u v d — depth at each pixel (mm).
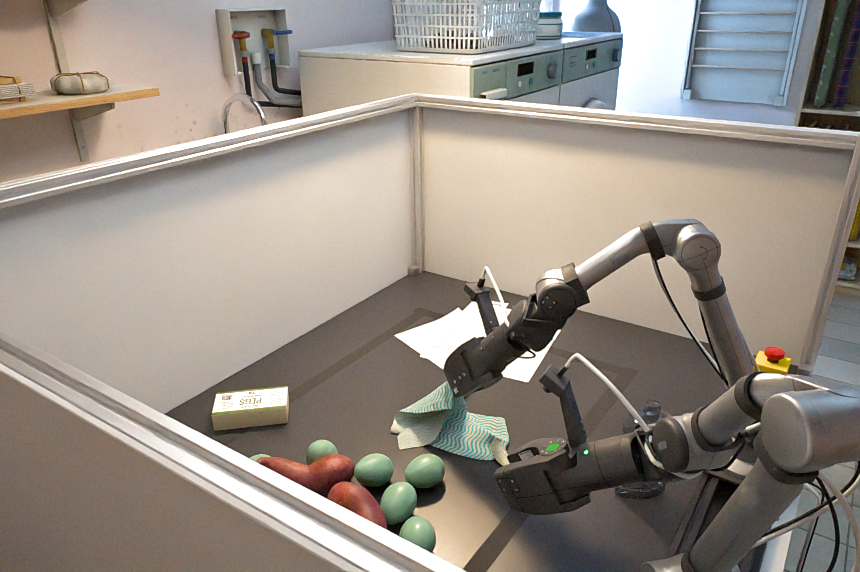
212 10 2088
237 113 2259
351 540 368
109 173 1160
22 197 1042
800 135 1365
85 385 504
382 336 1712
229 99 2087
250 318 1555
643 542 1069
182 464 418
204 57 2101
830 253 1409
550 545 1065
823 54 3419
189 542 436
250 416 1351
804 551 1165
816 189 1408
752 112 3705
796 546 1965
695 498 1117
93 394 500
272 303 1605
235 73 2143
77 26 1755
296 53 2424
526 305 1088
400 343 1677
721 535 711
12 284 1088
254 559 392
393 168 1892
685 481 1200
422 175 1971
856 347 3037
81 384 507
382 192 1874
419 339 1694
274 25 2300
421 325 1766
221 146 1347
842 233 1389
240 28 2184
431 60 2030
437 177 1953
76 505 536
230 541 402
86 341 1221
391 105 1782
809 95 3516
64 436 497
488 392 1470
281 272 1607
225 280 1465
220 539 408
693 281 1038
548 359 1598
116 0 1826
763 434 603
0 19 1601
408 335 1715
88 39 1786
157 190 1273
